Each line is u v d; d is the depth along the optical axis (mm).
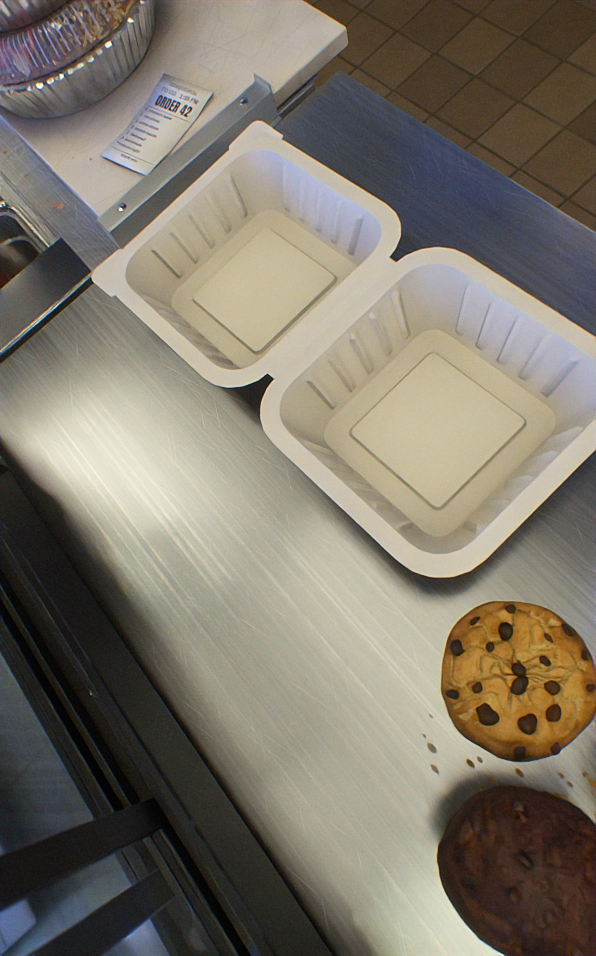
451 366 382
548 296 385
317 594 363
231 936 245
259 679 356
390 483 371
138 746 284
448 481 360
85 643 320
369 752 330
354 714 338
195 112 490
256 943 244
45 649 311
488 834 249
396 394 385
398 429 378
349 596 358
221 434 412
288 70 481
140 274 434
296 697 348
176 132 488
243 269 444
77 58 505
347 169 455
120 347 456
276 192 445
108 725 295
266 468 396
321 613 359
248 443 405
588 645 320
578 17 1588
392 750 327
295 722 344
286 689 351
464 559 306
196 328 439
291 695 349
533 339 343
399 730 329
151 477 415
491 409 367
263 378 417
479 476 359
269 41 495
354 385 389
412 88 1655
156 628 381
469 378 377
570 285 384
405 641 343
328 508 378
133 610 389
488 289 348
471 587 343
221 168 431
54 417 451
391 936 302
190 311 447
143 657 377
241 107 474
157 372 441
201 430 417
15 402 465
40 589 323
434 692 331
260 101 471
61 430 446
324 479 337
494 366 375
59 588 346
